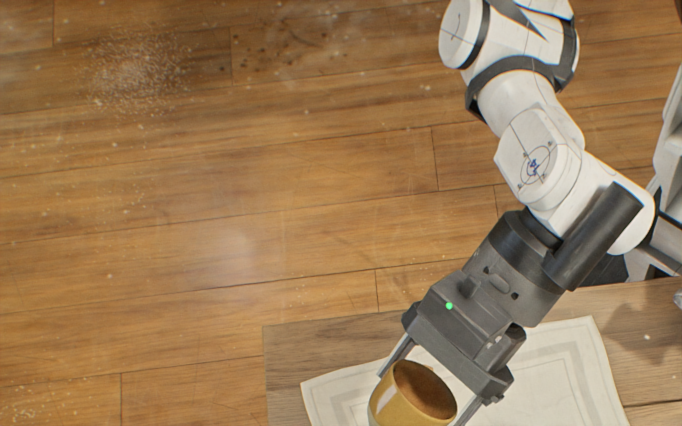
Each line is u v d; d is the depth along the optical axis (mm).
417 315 951
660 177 1429
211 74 2487
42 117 2464
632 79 2442
